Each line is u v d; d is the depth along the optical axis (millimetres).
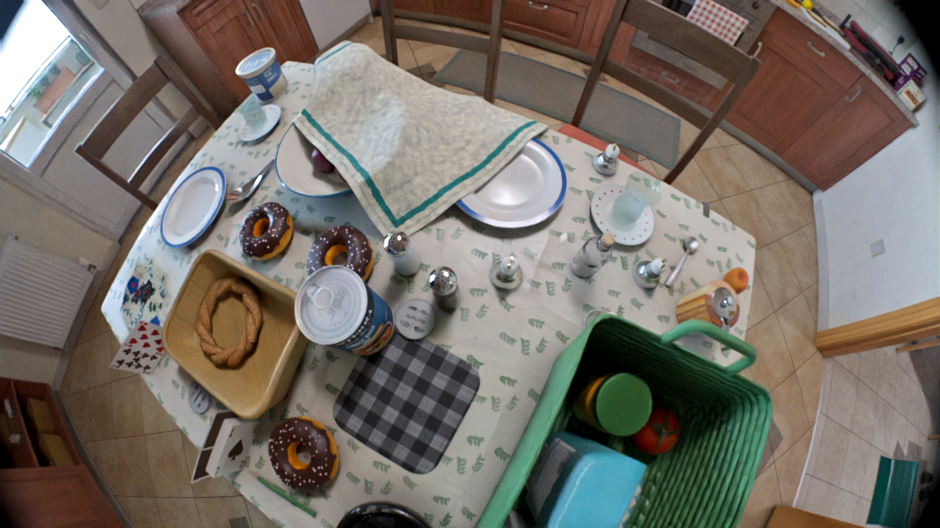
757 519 812
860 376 945
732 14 847
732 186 1356
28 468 498
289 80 621
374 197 431
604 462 214
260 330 415
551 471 273
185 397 387
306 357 408
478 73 1639
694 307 363
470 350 406
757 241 1244
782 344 1065
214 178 506
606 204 465
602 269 436
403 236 369
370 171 419
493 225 441
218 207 480
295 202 494
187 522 887
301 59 1598
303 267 453
